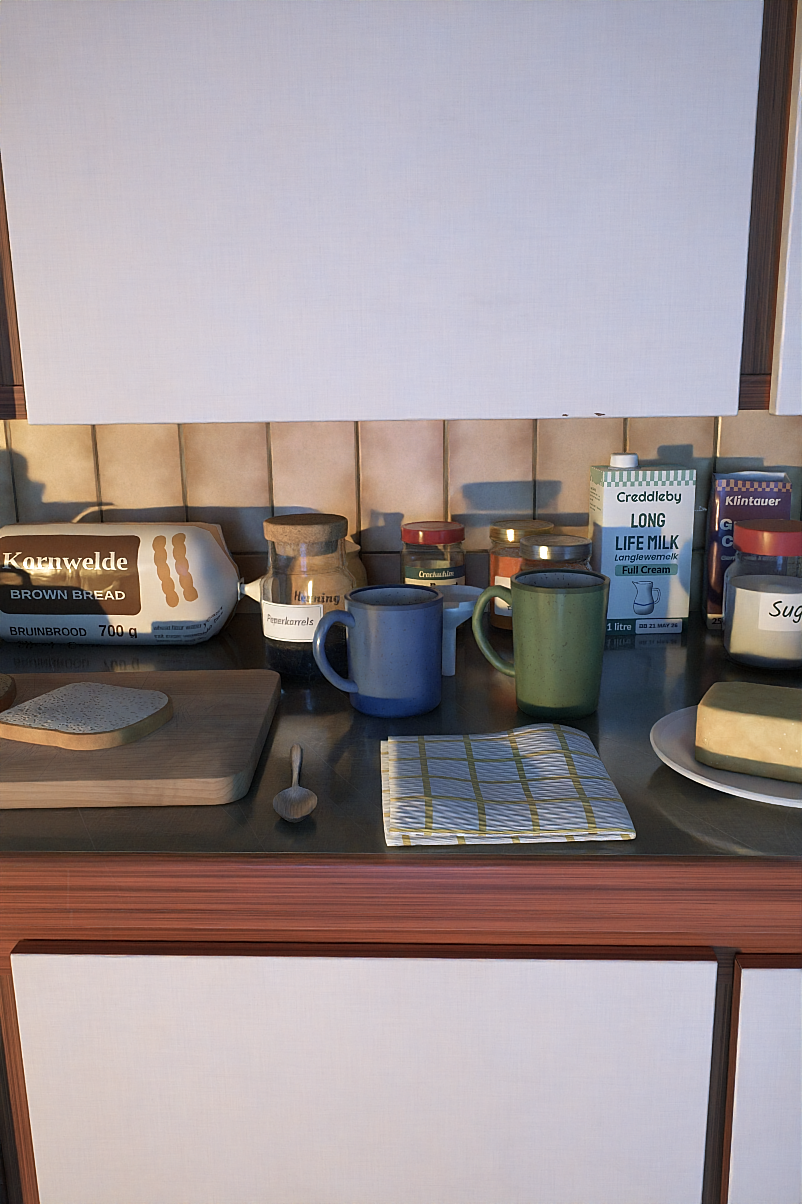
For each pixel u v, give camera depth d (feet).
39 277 2.009
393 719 2.602
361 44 1.885
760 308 2.031
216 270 1.991
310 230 1.966
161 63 1.907
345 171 1.938
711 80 1.874
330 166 1.937
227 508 3.697
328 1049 2.068
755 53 1.861
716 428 3.561
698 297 1.966
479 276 1.973
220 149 1.938
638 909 1.846
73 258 1.997
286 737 2.485
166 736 2.322
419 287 1.983
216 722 2.410
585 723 2.551
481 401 2.030
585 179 1.924
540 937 2.053
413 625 2.544
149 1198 2.175
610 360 2.001
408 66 1.890
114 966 2.043
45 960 2.046
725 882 1.828
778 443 3.559
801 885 1.823
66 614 3.301
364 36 1.881
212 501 3.693
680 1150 2.090
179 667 3.092
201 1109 2.115
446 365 2.016
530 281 1.972
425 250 1.966
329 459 3.638
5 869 1.883
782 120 1.948
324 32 1.882
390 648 2.549
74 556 3.260
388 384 2.030
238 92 1.913
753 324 2.039
